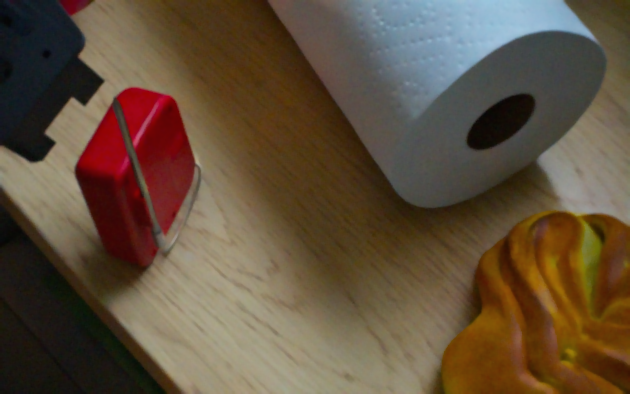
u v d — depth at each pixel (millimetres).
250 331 542
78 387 1412
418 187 539
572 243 516
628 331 481
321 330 541
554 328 485
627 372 472
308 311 547
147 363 552
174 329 543
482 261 542
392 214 578
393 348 535
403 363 530
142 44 649
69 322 1401
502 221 574
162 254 568
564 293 502
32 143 311
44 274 1443
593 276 519
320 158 599
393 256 564
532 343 486
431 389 522
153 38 651
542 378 477
